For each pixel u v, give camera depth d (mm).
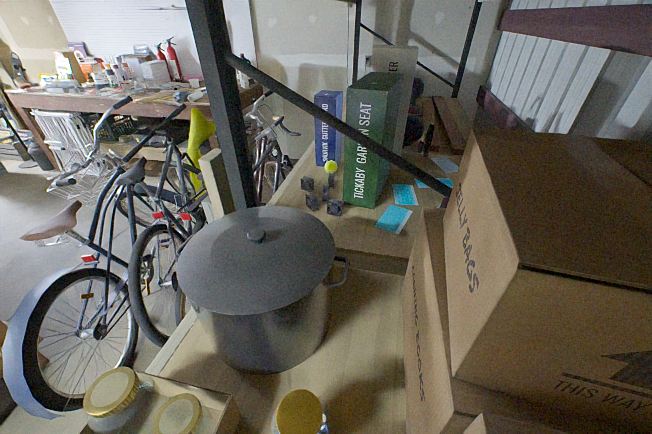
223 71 690
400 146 1453
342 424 548
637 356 232
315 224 667
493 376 306
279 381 613
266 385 606
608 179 319
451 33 2486
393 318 738
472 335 289
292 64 2940
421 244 594
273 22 2753
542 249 226
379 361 647
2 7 3304
